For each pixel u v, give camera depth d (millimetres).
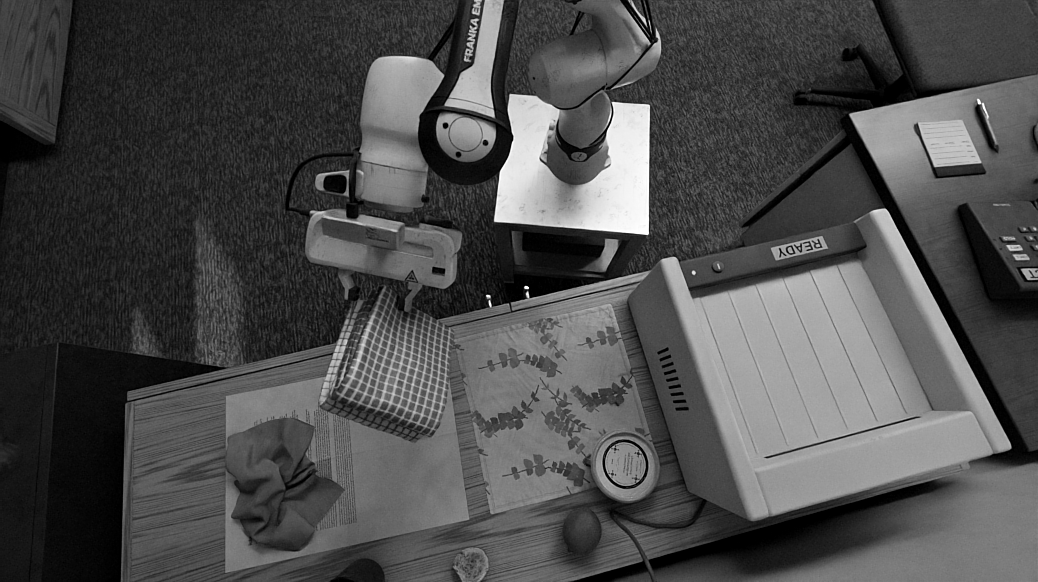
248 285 1657
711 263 693
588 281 1666
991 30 1442
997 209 911
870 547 664
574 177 1098
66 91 1911
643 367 842
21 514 765
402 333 601
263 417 813
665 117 1882
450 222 576
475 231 1725
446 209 1752
